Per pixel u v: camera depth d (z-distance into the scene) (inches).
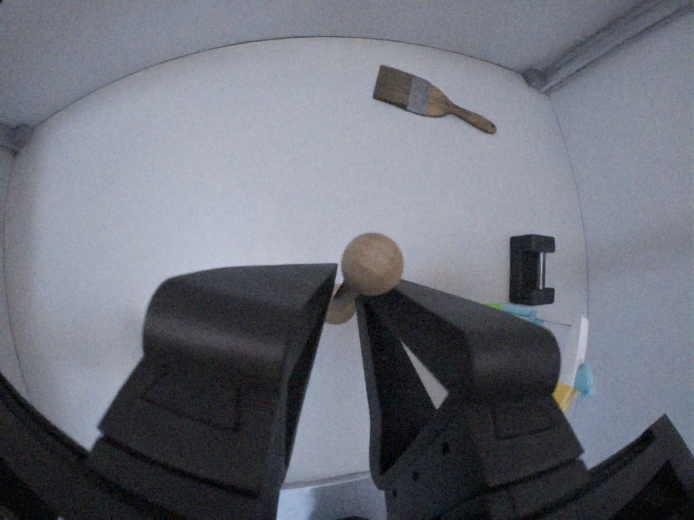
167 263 11.50
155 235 11.36
